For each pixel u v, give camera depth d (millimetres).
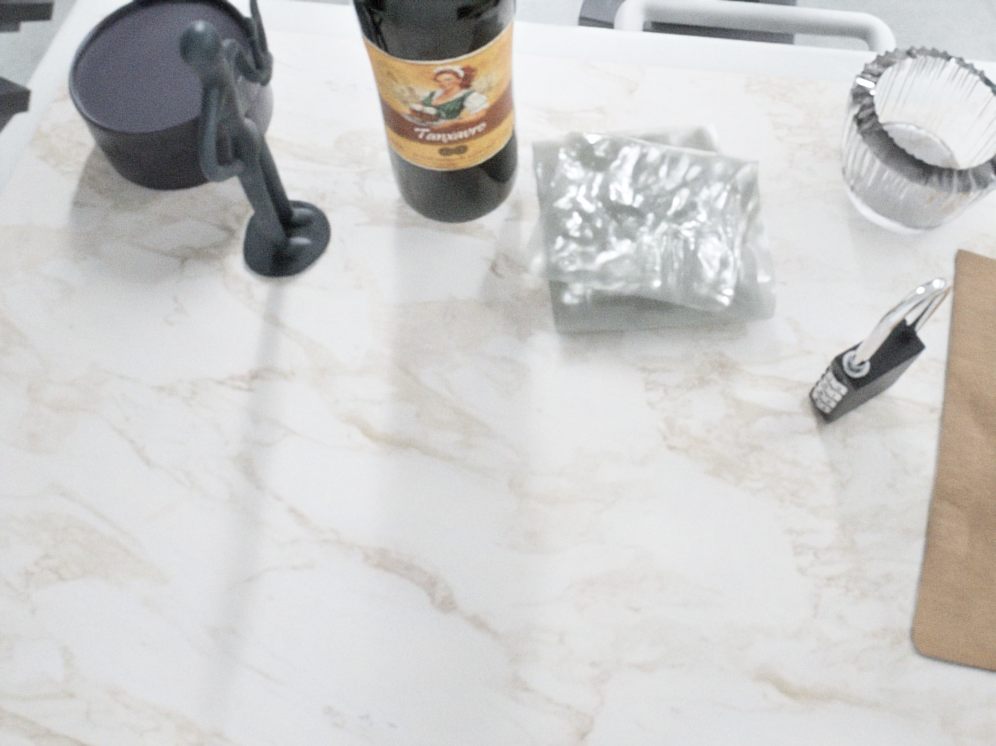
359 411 370
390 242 430
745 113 500
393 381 381
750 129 492
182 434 354
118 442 347
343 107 485
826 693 299
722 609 322
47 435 345
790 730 290
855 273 433
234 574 316
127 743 266
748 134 490
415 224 438
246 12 531
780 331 410
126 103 419
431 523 339
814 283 428
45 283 395
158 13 461
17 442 340
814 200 462
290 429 361
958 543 340
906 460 367
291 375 378
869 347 331
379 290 411
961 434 374
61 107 468
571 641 311
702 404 383
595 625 315
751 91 511
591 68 516
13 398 354
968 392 388
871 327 413
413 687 294
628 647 310
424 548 332
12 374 361
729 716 293
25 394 356
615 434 372
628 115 494
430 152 385
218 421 360
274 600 311
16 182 432
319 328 395
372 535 334
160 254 413
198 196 438
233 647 297
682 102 503
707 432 374
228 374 375
